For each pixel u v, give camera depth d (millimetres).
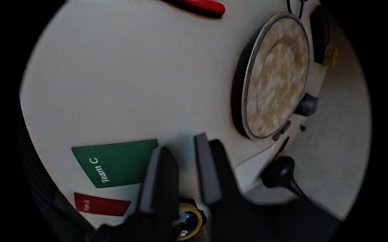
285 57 119
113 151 93
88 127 75
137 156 108
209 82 102
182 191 189
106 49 56
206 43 82
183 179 168
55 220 669
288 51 116
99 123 79
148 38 65
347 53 164
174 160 71
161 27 64
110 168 101
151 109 93
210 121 128
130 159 106
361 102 150
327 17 86
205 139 54
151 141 106
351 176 164
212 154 50
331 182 231
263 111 156
